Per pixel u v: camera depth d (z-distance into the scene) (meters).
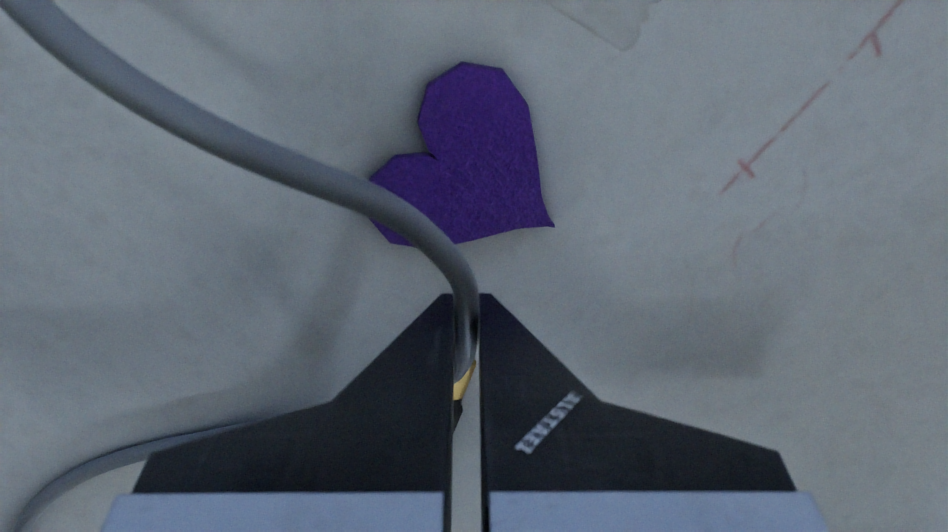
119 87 0.079
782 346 0.191
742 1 0.144
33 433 0.193
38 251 0.165
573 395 0.102
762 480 0.085
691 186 0.165
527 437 0.091
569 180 0.162
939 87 0.155
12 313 0.173
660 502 0.080
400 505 0.079
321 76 0.147
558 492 0.081
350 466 0.086
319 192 0.090
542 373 0.108
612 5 0.143
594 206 0.166
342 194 0.092
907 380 0.199
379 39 0.144
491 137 0.152
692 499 0.080
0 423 0.191
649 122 0.156
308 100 0.150
